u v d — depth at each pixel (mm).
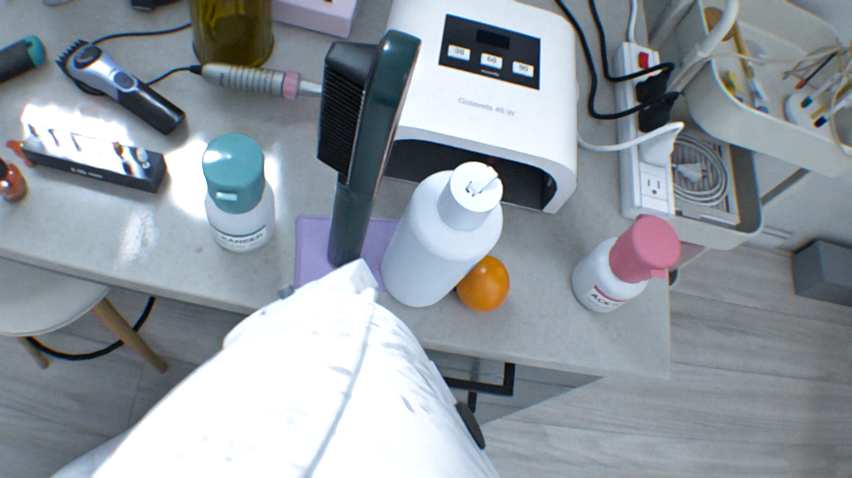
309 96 572
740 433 1366
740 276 1567
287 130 582
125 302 1187
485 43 557
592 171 643
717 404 1387
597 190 634
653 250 473
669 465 1294
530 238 591
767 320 1527
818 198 1369
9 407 1033
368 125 311
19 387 1056
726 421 1372
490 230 403
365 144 327
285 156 570
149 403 1115
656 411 1345
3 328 703
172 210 522
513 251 580
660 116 620
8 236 474
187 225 519
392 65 282
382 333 51
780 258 1631
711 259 1567
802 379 1474
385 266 509
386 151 330
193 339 1190
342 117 328
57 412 1058
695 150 1047
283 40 628
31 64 531
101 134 536
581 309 570
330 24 625
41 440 1026
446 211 380
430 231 394
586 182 635
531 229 595
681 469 1296
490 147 512
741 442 1356
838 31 886
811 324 1559
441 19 559
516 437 1253
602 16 759
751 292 1553
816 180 1301
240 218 467
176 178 535
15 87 534
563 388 733
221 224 467
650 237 478
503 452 1233
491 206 364
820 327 1563
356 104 311
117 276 486
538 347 544
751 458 1343
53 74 550
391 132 313
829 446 1405
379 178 358
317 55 628
